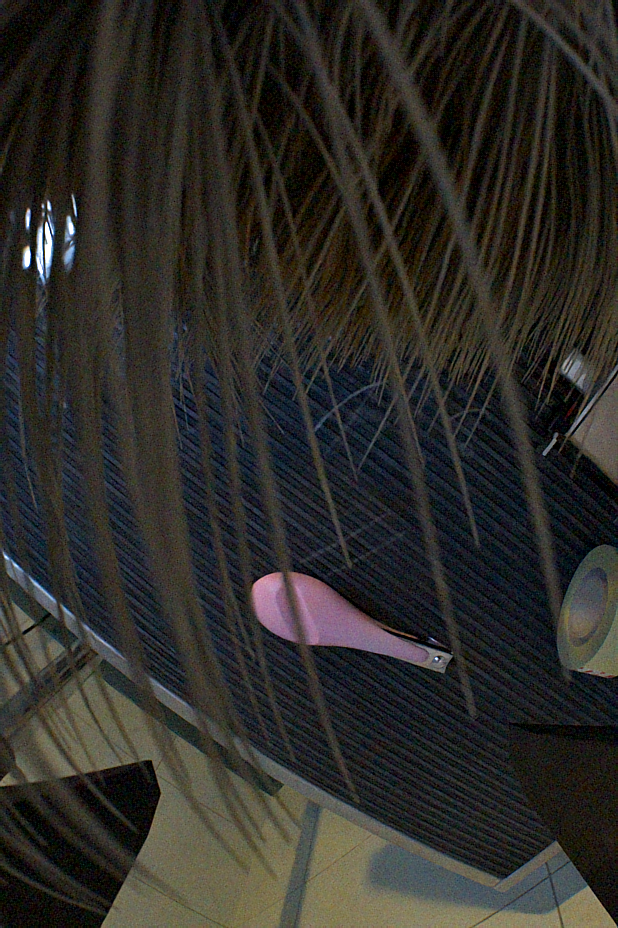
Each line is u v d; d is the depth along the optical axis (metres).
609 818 0.071
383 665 0.262
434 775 0.270
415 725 0.265
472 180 0.059
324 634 0.240
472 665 0.257
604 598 0.205
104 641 0.277
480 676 0.257
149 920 0.633
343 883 0.579
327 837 0.722
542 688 0.255
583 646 0.207
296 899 0.635
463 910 0.378
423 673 0.260
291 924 0.584
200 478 0.256
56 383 0.257
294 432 0.248
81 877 0.077
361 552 0.253
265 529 0.256
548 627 0.250
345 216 0.051
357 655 0.262
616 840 0.069
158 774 0.945
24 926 0.057
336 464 0.248
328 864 0.651
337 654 0.263
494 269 0.071
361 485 0.248
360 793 0.277
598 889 0.071
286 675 0.268
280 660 0.267
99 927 0.075
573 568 0.244
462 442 0.240
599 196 0.054
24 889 0.062
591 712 0.255
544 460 0.237
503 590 0.249
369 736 0.269
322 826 0.767
